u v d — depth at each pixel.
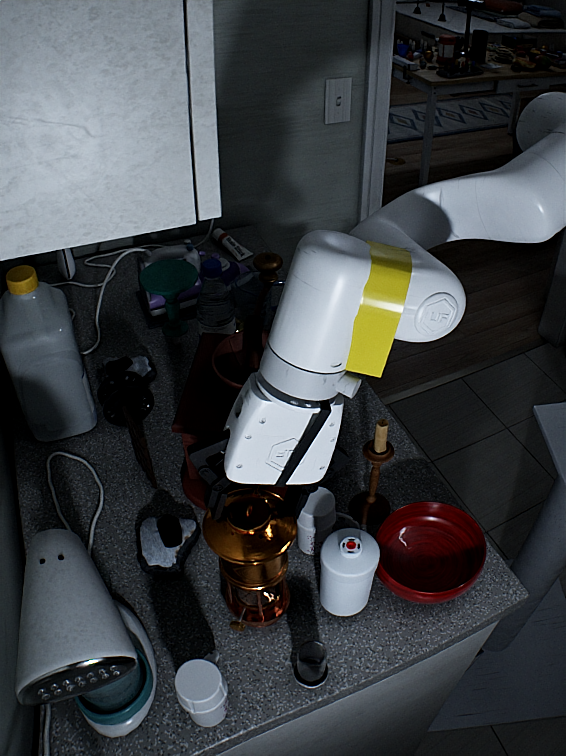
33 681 0.361
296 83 1.402
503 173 0.550
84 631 0.396
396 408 2.147
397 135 4.581
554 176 0.533
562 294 2.353
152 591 0.653
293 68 1.382
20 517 0.729
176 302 1.049
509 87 3.590
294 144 1.473
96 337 1.101
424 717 0.837
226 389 0.808
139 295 1.221
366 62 1.455
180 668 0.483
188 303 1.171
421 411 2.133
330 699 0.547
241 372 0.836
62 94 0.356
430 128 3.492
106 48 0.355
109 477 0.816
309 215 1.585
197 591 0.660
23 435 0.868
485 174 0.561
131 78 0.371
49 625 0.394
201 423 0.750
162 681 0.544
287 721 0.534
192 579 0.676
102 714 0.479
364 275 0.471
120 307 1.188
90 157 0.381
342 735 0.669
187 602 0.644
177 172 0.413
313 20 1.349
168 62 0.376
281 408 0.503
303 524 0.684
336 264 0.465
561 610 1.366
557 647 1.267
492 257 3.081
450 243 3.200
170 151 0.404
